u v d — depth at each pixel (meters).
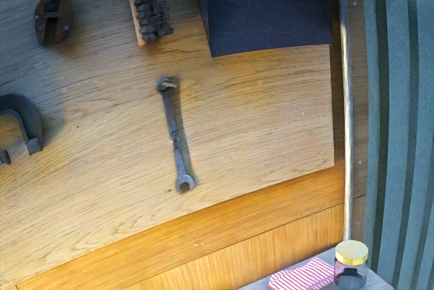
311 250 0.947
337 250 0.761
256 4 0.501
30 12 0.375
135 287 0.765
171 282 0.801
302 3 0.528
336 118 0.759
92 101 0.510
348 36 0.626
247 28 0.514
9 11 0.356
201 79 0.572
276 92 0.646
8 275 0.593
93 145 0.553
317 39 0.568
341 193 0.889
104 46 0.467
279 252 0.900
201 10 0.470
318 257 0.947
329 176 0.842
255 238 0.842
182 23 0.498
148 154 0.608
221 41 0.508
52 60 0.440
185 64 0.544
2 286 0.596
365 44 0.677
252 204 0.788
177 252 0.767
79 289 0.703
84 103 0.506
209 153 0.659
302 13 0.536
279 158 0.733
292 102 0.672
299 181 0.811
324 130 0.742
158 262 0.759
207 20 0.469
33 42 0.408
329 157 0.788
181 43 0.519
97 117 0.530
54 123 0.500
